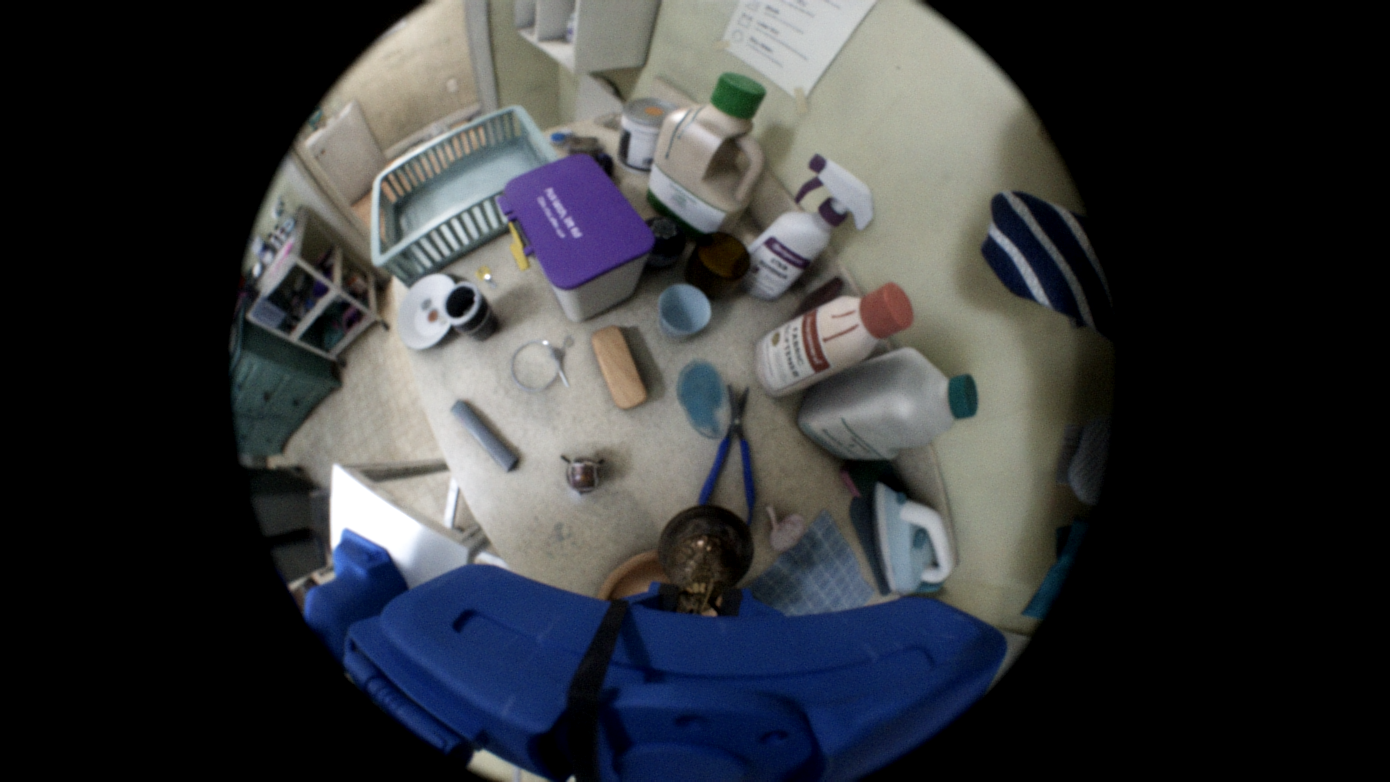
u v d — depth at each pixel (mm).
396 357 1074
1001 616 177
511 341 371
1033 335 171
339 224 603
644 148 418
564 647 58
